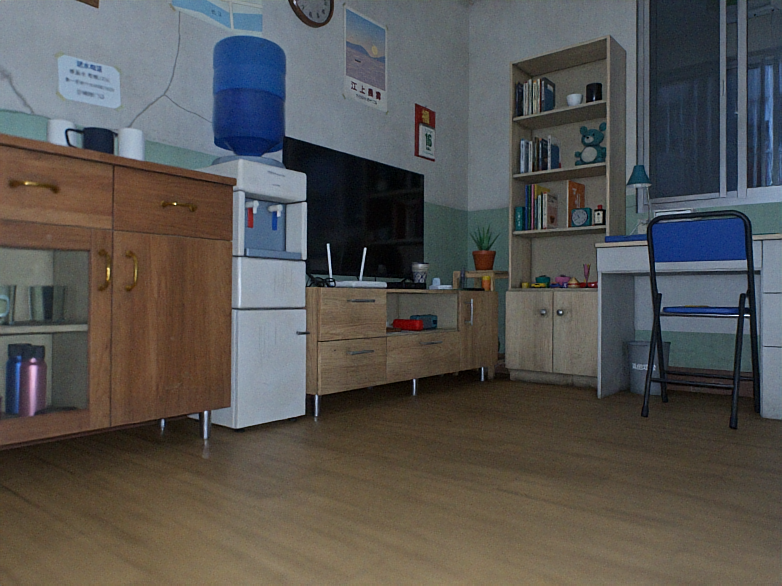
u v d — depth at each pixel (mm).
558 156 3279
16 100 1774
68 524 1184
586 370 2973
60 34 1871
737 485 1465
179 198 1769
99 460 1642
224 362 1892
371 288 2462
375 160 3070
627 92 3153
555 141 3259
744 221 2207
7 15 1755
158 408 1716
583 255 3290
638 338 3101
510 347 3245
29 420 1451
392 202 2929
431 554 1060
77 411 1544
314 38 2732
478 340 3103
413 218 3064
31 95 1806
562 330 3056
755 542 1122
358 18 2967
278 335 2095
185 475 1512
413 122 3327
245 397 1984
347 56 2904
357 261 2727
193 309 1805
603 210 2989
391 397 2702
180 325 1771
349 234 2685
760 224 2758
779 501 1351
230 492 1385
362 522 1208
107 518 1218
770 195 2754
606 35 2966
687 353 2950
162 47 2143
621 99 3095
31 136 1806
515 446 1832
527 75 3451
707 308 2317
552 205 3254
